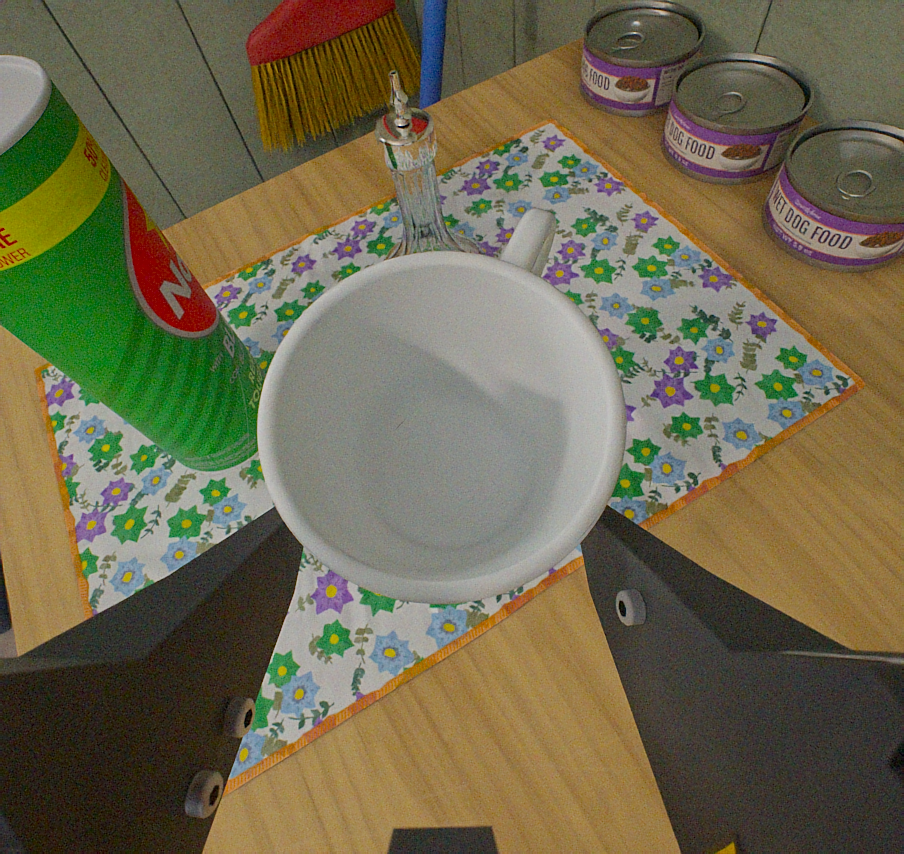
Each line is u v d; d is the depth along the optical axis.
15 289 0.167
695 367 0.293
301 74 0.842
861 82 0.374
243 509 0.280
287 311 0.342
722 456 0.267
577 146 0.390
